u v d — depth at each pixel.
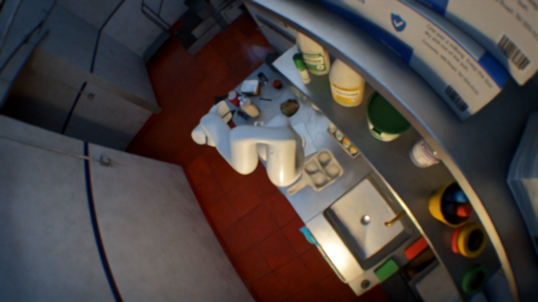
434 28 0.093
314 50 0.435
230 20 2.855
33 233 0.539
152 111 2.979
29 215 0.565
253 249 1.953
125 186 1.460
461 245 0.271
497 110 0.106
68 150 1.088
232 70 2.583
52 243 0.628
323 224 0.957
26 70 1.061
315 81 0.539
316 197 1.001
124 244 1.101
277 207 1.952
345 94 0.428
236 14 2.814
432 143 0.145
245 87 1.295
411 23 0.111
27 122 1.440
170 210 1.762
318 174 1.008
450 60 0.099
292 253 1.792
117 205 1.265
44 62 1.221
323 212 1.011
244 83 1.288
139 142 3.160
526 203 0.067
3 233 0.340
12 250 0.353
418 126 0.152
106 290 0.754
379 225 0.990
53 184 0.834
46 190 0.761
